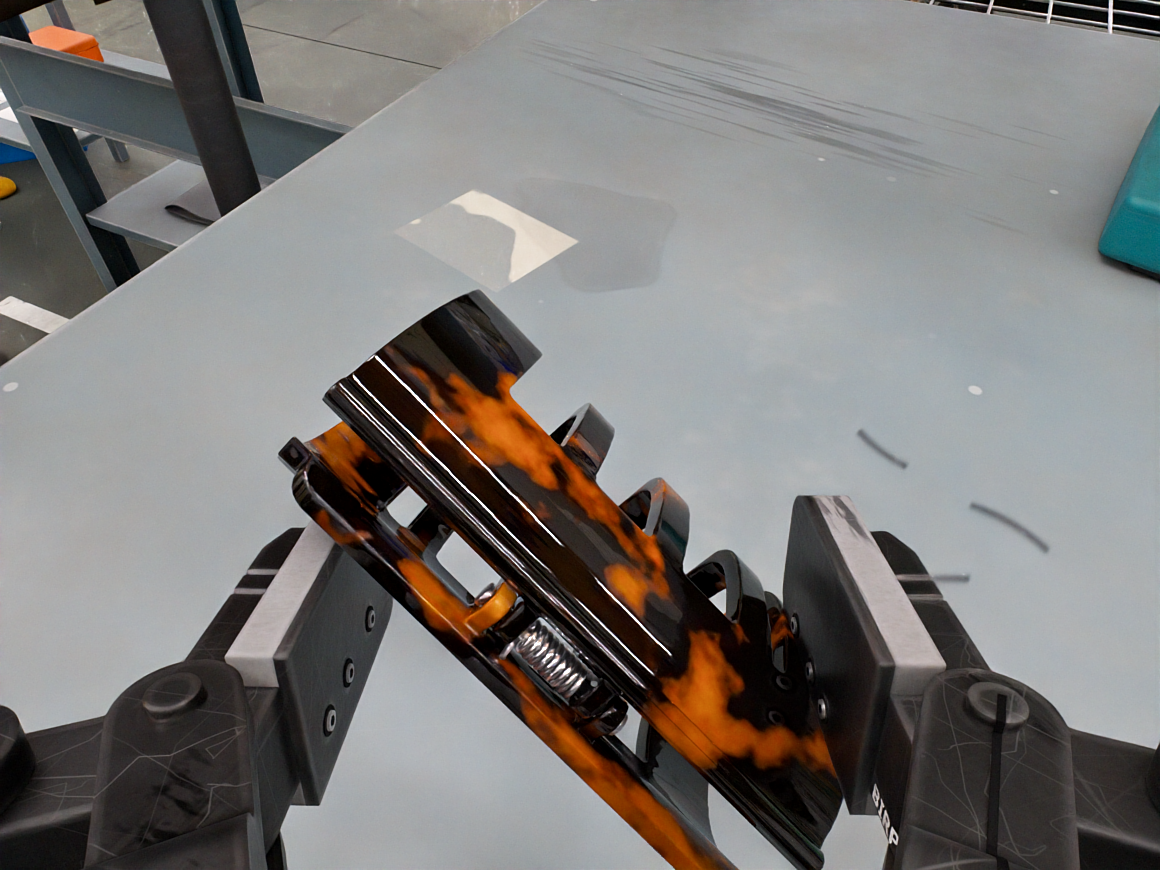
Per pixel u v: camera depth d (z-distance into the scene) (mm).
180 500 242
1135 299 318
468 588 221
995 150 404
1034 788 64
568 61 476
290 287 317
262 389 276
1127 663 208
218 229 345
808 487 248
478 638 91
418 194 368
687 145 404
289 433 262
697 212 360
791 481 250
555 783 185
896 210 363
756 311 310
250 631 84
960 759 66
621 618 92
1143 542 235
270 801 80
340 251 335
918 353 293
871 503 244
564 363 287
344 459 108
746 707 96
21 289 1715
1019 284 324
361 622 105
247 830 56
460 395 92
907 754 76
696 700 93
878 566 94
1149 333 303
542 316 306
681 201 366
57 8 1828
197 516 238
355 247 337
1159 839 65
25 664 204
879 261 334
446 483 86
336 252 334
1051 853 59
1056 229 353
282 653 81
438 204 362
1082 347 297
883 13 539
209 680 76
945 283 324
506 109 430
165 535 233
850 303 314
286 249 335
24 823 67
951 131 419
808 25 522
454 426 90
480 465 90
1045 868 57
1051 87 459
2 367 282
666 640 94
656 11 537
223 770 66
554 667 90
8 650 207
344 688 98
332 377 281
